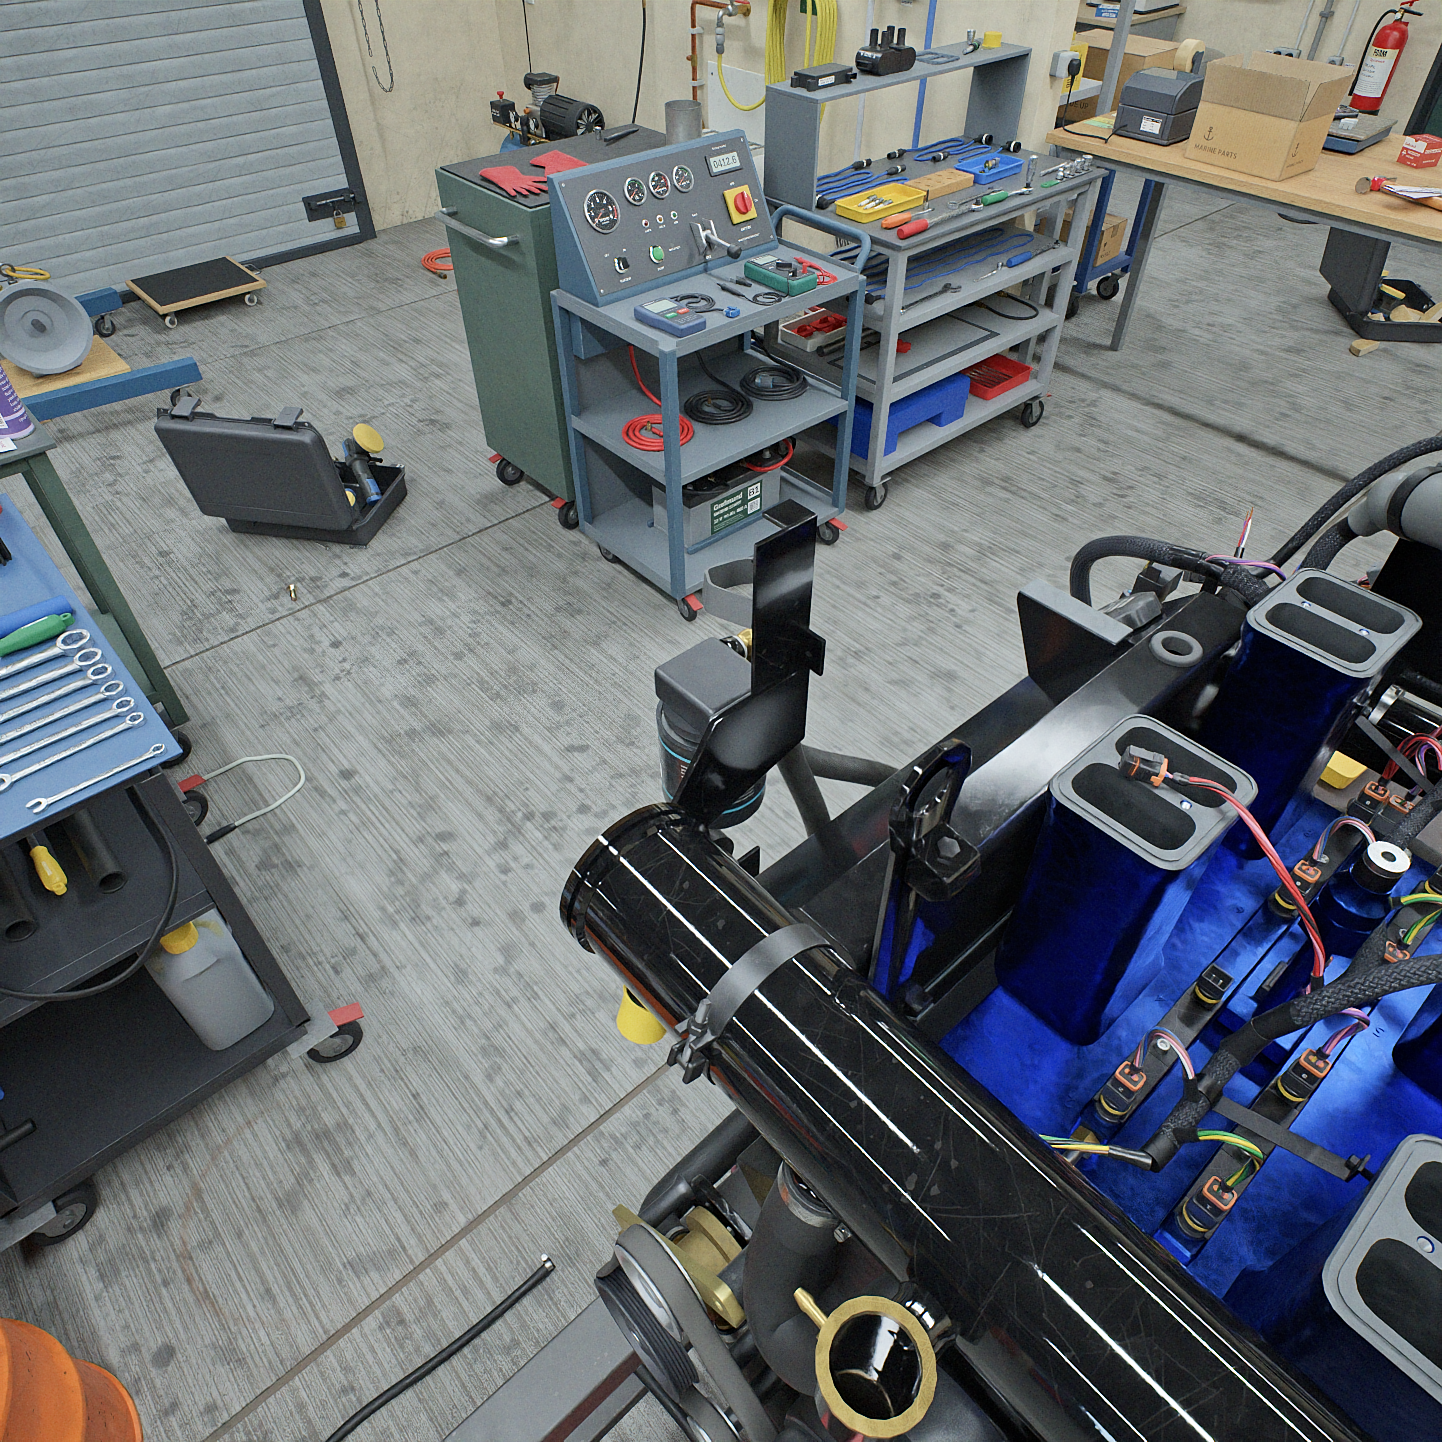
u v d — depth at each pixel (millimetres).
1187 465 3394
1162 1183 704
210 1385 1481
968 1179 473
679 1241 1057
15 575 1516
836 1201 507
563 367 2563
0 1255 1609
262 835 2233
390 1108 1784
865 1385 480
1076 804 665
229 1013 1642
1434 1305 474
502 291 2685
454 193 2632
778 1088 524
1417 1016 792
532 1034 1887
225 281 4296
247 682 2600
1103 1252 450
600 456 2828
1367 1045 779
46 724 1284
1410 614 809
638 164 2383
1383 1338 441
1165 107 2931
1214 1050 776
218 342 4097
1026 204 2793
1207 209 5295
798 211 2665
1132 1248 455
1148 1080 720
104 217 4190
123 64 3968
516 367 2827
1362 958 685
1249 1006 773
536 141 4494
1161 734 711
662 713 836
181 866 1498
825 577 2932
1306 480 3324
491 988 1957
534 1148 1733
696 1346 719
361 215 4874
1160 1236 657
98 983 1775
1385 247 3855
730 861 629
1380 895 626
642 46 4160
